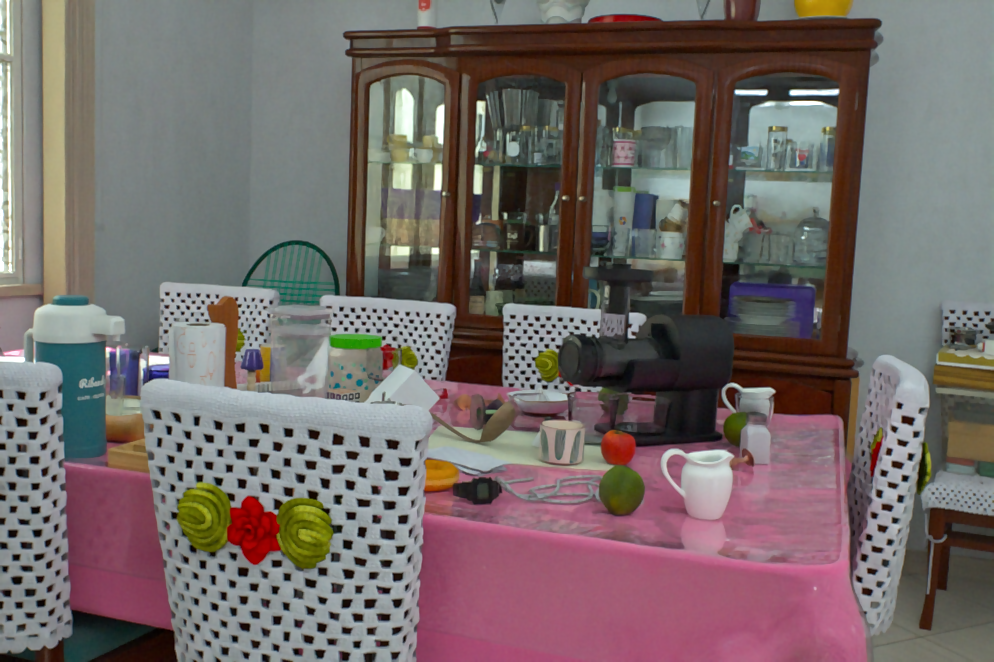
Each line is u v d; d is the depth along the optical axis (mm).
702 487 1511
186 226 3992
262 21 4317
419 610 1471
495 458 1811
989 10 3406
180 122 3908
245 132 4339
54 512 1561
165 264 3884
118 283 3635
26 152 3178
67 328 1692
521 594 1414
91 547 1660
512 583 1415
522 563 1401
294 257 4363
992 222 3458
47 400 1509
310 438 1316
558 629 1402
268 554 1344
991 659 2902
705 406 2105
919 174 3520
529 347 2985
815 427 2264
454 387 2599
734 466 1894
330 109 4246
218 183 4177
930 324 3550
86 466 1633
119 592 1647
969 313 3368
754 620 1312
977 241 3478
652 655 1359
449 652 1459
